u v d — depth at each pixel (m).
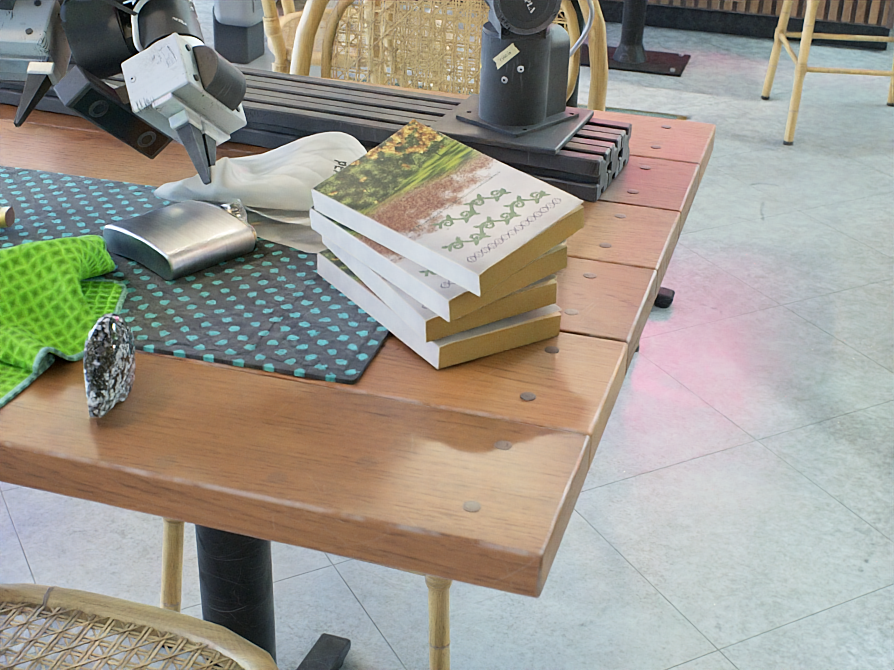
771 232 3.051
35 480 0.788
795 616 1.808
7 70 1.121
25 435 0.790
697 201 3.216
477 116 1.212
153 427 0.803
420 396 0.846
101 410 0.796
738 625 1.788
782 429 2.255
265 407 0.828
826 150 3.589
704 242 2.986
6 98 1.359
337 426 0.810
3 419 0.806
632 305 0.975
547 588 1.848
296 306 0.950
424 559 0.724
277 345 0.895
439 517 0.726
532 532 0.716
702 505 2.043
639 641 1.753
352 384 0.857
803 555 1.934
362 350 0.892
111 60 1.109
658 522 1.999
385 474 0.763
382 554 0.731
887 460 2.175
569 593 1.839
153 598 1.804
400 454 0.783
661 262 1.053
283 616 1.778
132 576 1.846
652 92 4.037
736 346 2.529
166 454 0.776
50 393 0.836
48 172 1.180
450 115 1.225
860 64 4.396
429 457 0.781
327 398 0.840
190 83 1.044
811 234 3.046
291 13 2.955
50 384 0.846
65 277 0.890
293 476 0.759
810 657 1.734
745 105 3.942
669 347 2.517
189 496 0.756
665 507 2.035
